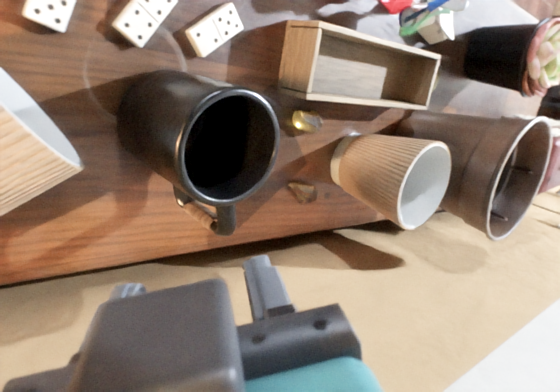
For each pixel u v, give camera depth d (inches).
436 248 24.24
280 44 15.46
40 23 10.16
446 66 23.69
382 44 16.65
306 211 19.59
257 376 4.00
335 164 19.33
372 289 17.71
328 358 4.10
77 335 11.65
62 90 11.17
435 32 20.75
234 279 16.34
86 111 11.74
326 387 3.62
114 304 3.84
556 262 25.87
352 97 16.97
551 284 22.11
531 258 25.71
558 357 15.25
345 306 15.92
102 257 13.49
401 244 23.79
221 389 2.85
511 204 22.16
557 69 22.54
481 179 18.15
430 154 18.55
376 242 23.35
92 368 3.06
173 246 15.20
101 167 12.53
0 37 9.93
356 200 22.05
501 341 15.56
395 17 19.33
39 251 12.12
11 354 10.54
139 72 12.36
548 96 98.47
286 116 16.81
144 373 2.94
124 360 3.09
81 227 12.71
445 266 21.79
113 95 12.08
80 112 11.64
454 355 14.12
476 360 14.07
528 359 14.75
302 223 19.69
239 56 14.46
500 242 27.76
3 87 10.13
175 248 15.29
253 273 6.22
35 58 10.53
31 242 11.89
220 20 13.16
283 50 15.52
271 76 15.66
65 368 4.34
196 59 13.43
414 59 20.56
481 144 18.55
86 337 5.23
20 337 11.17
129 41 11.89
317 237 22.40
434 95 23.84
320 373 3.78
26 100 10.45
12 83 10.22
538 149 21.19
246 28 14.28
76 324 12.09
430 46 21.98
